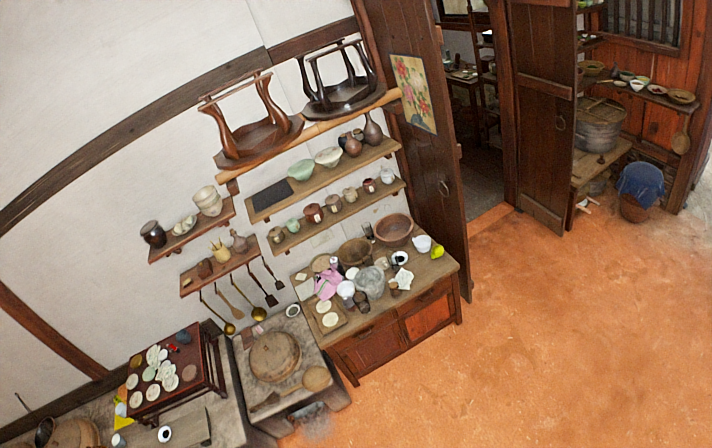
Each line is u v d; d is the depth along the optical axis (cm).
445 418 173.4
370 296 174.5
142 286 174.4
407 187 213.5
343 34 152.3
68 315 160.3
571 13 135.8
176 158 149.9
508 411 163.9
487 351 196.2
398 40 136.4
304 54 137.6
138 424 158.5
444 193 176.6
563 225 229.0
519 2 159.6
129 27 111.6
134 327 184.8
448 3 350.0
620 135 234.8
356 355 186.8
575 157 230.8
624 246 212.3
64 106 113.9
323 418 194.6
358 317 173.0
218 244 177.3
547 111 192.0
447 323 209.6
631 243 211.5
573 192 217.8
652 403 131.5
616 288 192.0
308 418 197.1
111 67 116.4
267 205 162.4
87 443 157.0
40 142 115.1
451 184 164.7
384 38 145.5
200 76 135.2
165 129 140.9
